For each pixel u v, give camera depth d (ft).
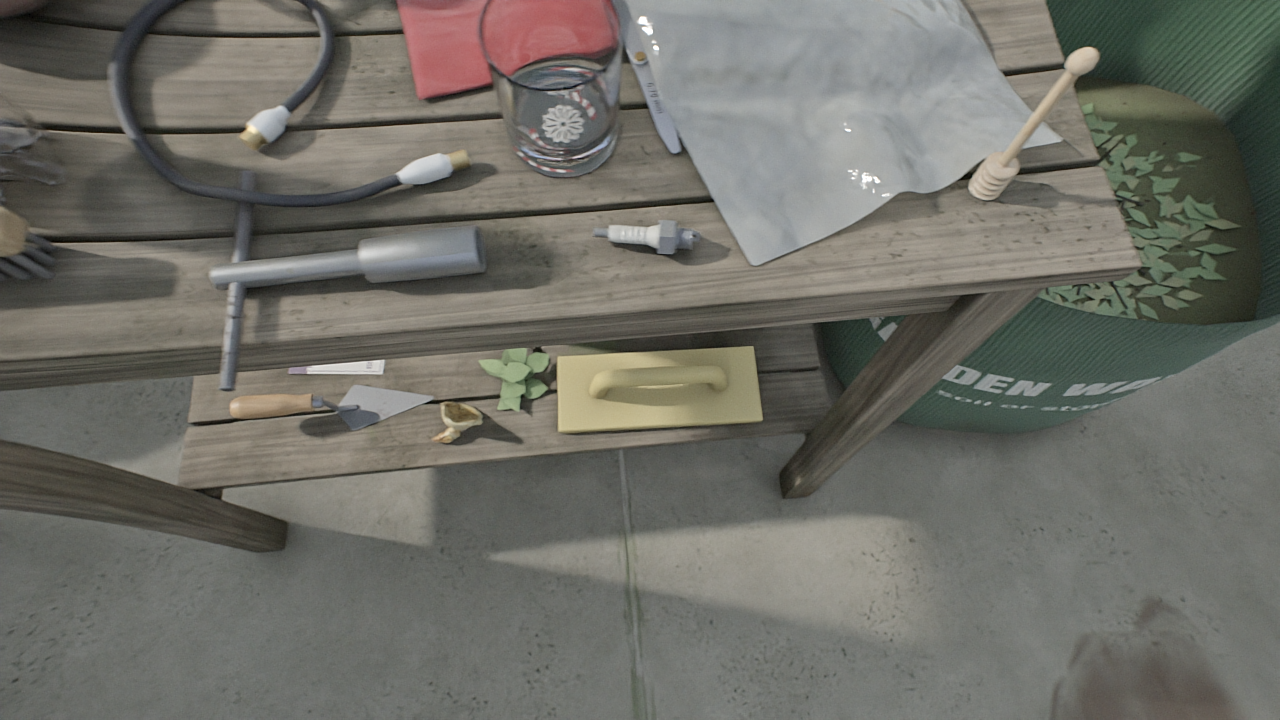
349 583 3.670
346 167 1.603
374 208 1.564
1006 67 1.711
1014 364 2.963
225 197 1.499
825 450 2.943
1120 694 3.522
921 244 1.537
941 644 3.578
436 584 3.668
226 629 3.596
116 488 2.610
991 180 1.519
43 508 2.467
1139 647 3.596
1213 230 3.182
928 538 3.764
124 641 3.590
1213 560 3.750
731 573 3.692
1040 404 3.317
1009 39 1.739
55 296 1.480
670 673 3.520
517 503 3.818
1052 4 3.166
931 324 1.879
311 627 3.595
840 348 3.770
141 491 2.722
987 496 3.846
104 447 3.931
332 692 3.491
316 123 1.649
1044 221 1.557
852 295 1.507
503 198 1.575
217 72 1.692
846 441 2.766
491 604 3.633
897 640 3.583
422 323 1.464
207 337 1.450
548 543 3.742
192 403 3.242
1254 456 3.944
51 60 1.682
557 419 3.218
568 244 1.534
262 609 3.627
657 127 1.635
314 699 3.481
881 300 1.544
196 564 3.708
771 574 3.691
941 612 3.632
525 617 3.610
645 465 3.896
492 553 3.723
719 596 3.650
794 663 3.540
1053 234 1.546
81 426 3.973
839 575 3.692
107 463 3.899
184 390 4.047
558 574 3.686
